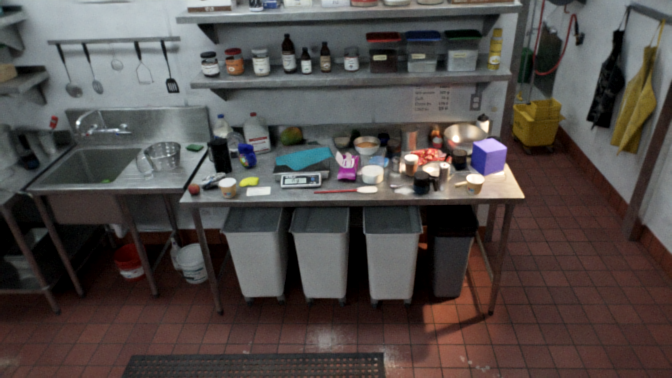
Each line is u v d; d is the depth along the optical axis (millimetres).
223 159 2654
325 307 3010
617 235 3519
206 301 3097
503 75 2525
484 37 2723
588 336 2735
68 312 3060
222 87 2619
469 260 3343
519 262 3305
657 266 3216
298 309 3004
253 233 2614
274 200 2455
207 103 3005
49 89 2993
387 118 3016
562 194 4023
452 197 2414
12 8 2712
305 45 2785
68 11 2730
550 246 3441
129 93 2988
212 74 2649
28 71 2912
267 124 3069
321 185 2567
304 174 2579
